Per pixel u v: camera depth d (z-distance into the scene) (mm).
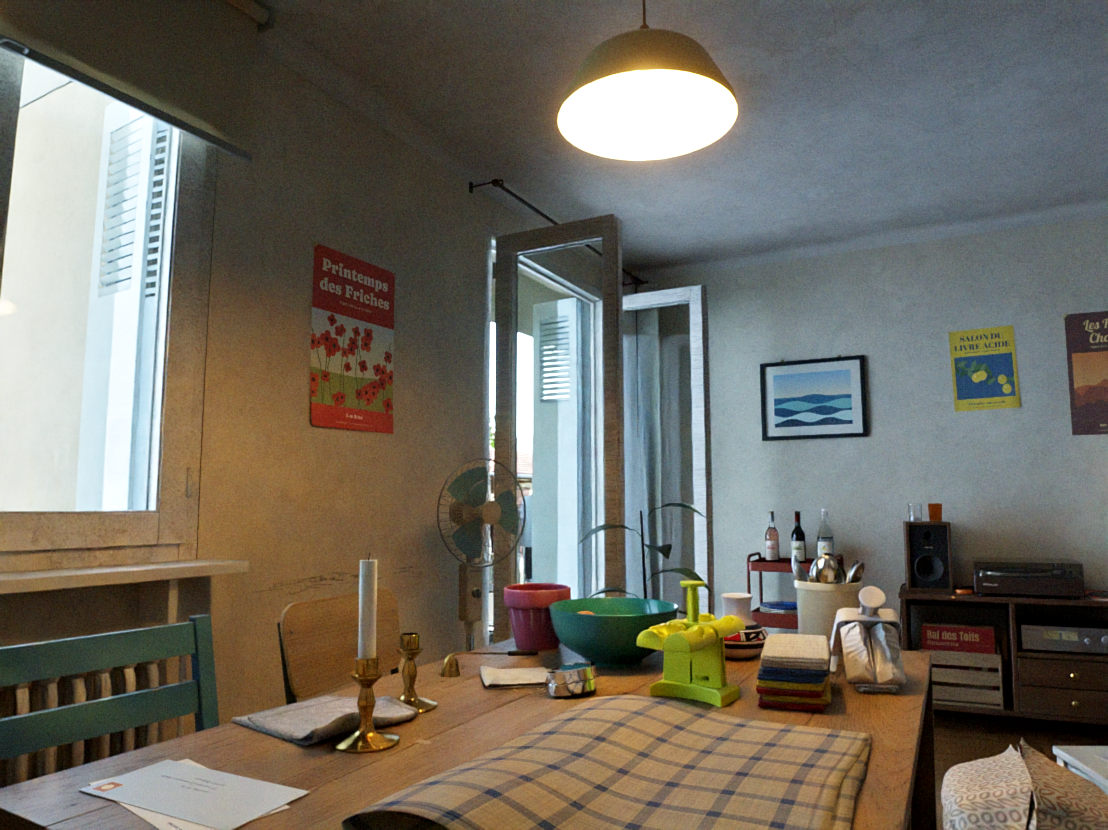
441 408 2987
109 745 1627
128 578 1652
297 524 2302
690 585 1167
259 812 719
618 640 1323
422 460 2864
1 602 1557
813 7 2159
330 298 2475
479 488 2598
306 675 1585
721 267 4465
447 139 2979
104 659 1232
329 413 2437
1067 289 3610
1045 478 3585
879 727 994
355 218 2601
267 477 2210
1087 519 3486
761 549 4205
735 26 2254
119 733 1679
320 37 2301
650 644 1106
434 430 2940
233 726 1004
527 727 1011
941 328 3869
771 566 3792
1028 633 3253
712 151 3084
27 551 1611
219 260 2097
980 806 543
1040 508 3583
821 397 4121
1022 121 2797
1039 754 613
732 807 717
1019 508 3626
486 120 2830
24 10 1559
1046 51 2344
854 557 3969
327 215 2481
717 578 4308
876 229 3964
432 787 701
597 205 3659
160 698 1298
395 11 2181
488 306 3333
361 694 942
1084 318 3564
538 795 701
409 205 2871
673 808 718
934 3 2127
